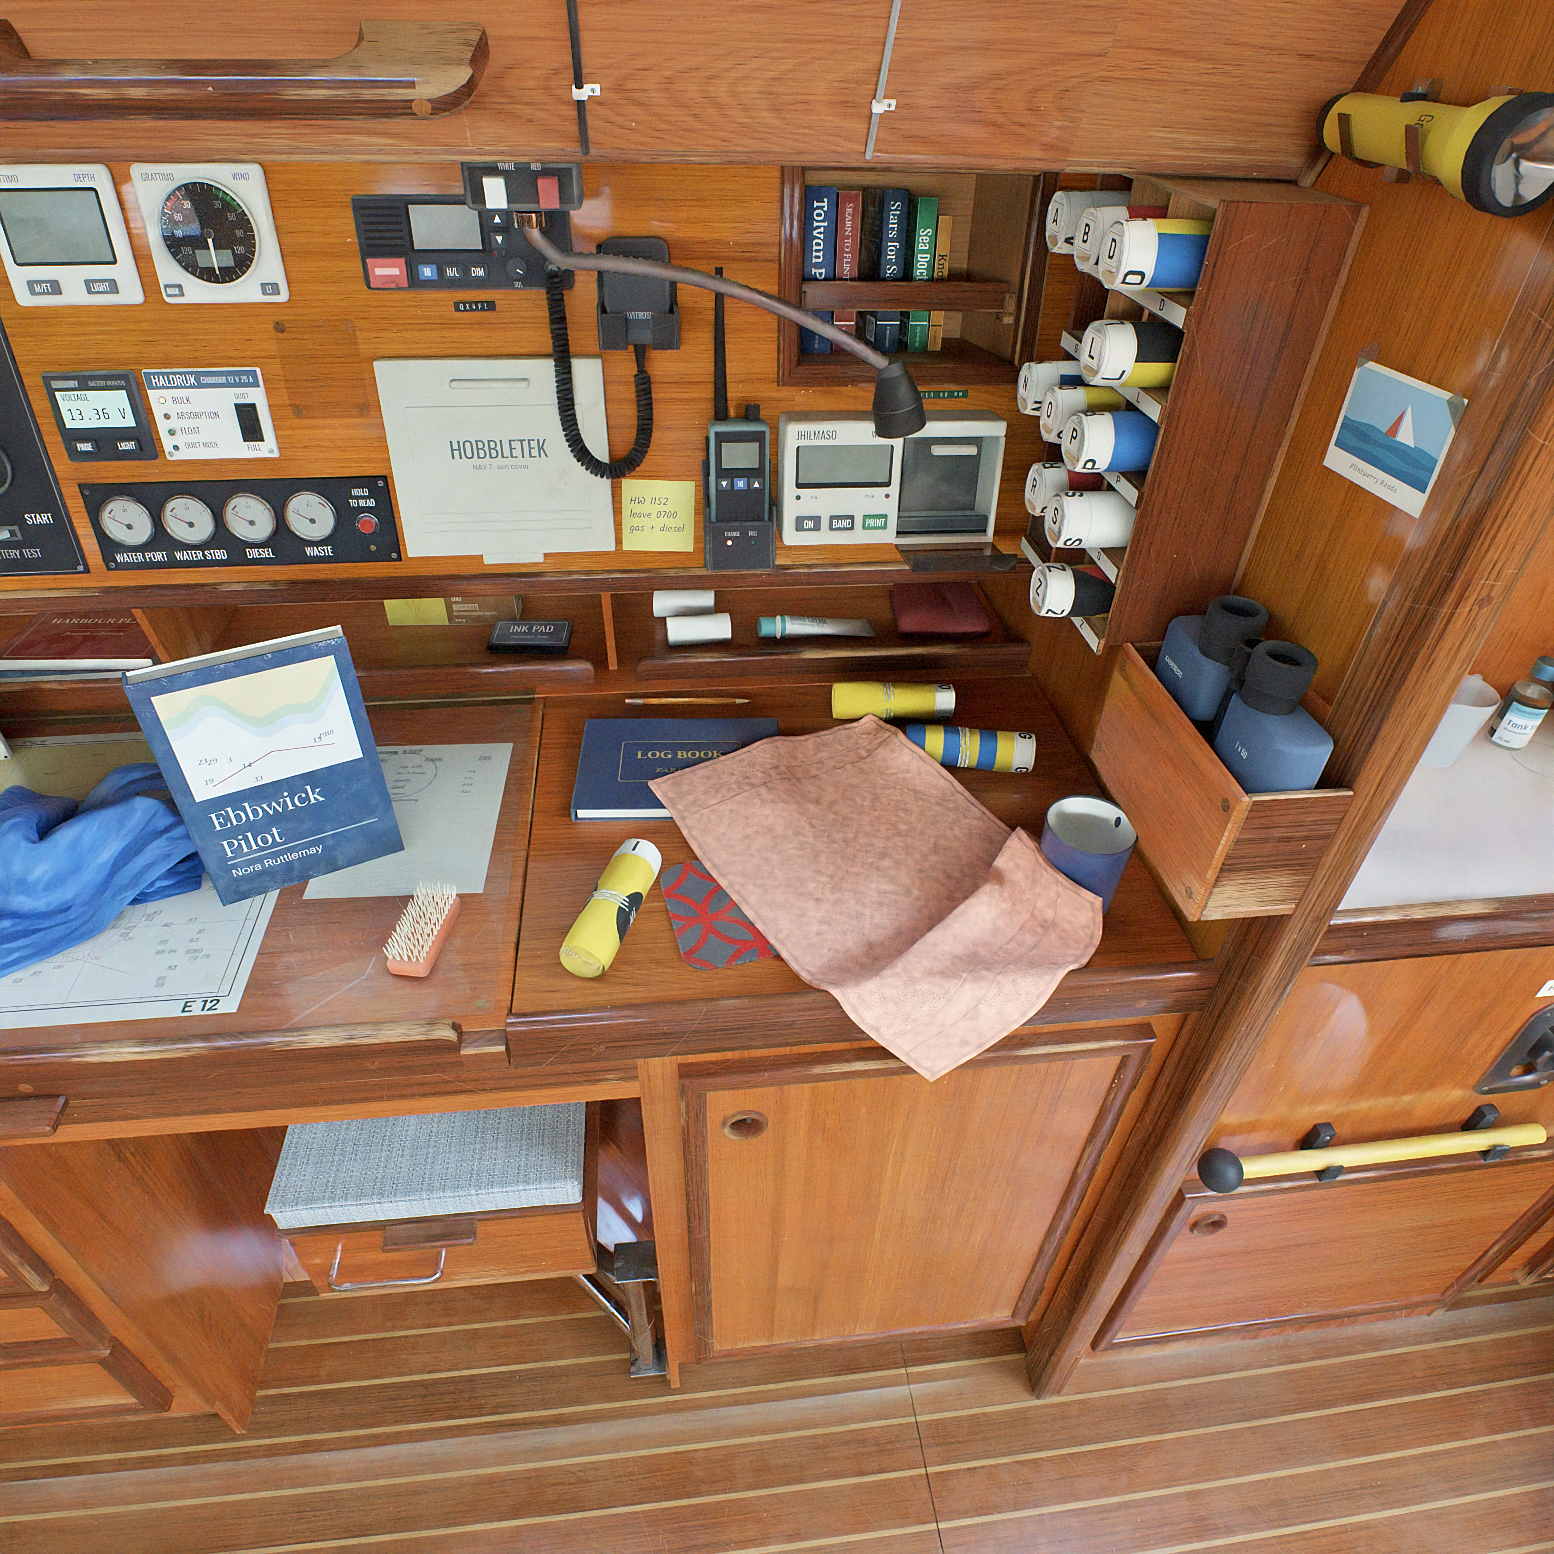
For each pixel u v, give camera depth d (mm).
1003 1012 812
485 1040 787
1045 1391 1322
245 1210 1324
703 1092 852
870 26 565
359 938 866
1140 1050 892
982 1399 1342
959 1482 1264
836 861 951
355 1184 1048
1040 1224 1105
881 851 964
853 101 608
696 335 929
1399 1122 1042
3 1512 1198
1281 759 651
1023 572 1088
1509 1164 1099
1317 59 603
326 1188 1043
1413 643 597
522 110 594
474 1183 1054
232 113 525
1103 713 848
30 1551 1168
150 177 800
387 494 968
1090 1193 1100
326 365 903
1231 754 700
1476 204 488
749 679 1212
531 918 891
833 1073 856
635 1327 1231
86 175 793
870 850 965
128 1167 1048
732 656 1199
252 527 967
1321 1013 889
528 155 620
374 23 537
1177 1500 1252
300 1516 1211
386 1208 1046
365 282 861
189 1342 1151
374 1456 1266
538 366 899
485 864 944
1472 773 1038
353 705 841
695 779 1022
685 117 608
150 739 770
